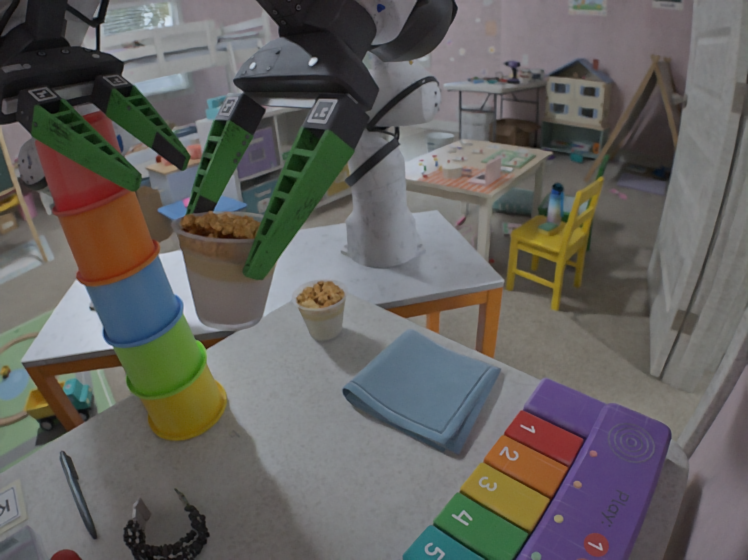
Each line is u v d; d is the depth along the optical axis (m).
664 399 1.279
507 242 2.390
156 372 0.378
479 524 0.291
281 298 0.785
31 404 1.270
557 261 1.687
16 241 3.124
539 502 0.300
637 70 3.359
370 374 0.469
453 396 0.449
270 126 2.564
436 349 0.520
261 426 0.440
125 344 0.350
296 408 0.462
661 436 0.328
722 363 0.422
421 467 0.386
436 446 0.404
